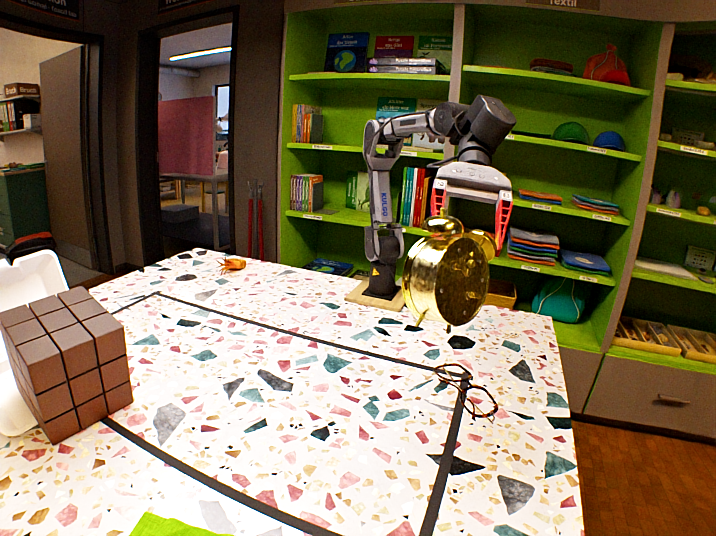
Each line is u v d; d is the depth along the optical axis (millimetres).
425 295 444
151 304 881
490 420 567
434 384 661
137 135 2833
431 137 1969
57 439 428
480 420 571
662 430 1576
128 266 3335
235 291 992
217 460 464
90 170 2925
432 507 416
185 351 705
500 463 483
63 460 409
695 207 1568
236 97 2405
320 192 2076
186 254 1252
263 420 550
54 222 3473
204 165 3132
